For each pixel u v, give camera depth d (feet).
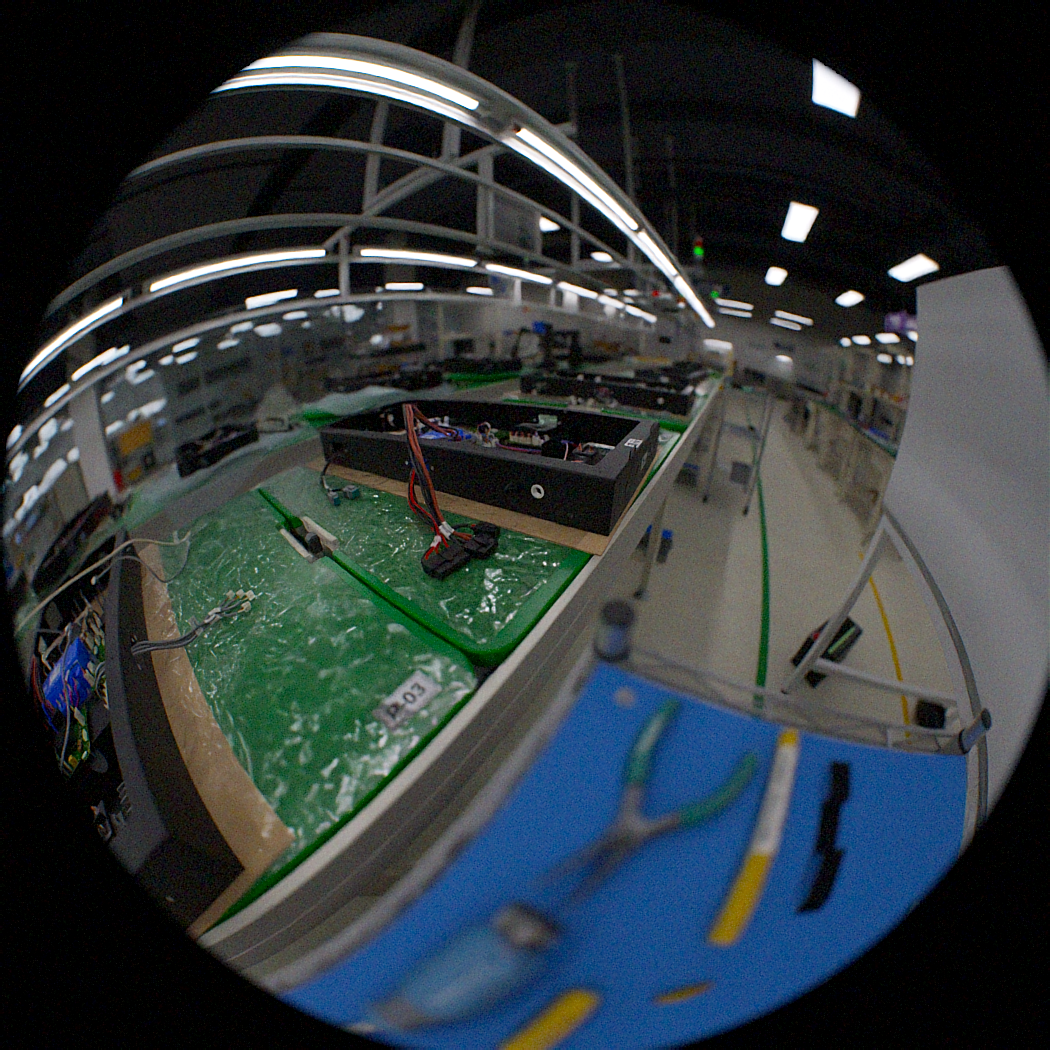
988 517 0.514
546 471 1.757
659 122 6.557
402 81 0.604
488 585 1.461
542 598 1.393
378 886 0.787
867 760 0.355
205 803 0.394
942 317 0.681
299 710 0.841
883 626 3.770
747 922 0.171
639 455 2.073
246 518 1.981
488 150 2.305
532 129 1.623
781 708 3.094
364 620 1.244
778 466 10.762
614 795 0.459
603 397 5.063
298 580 1.426
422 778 0.768
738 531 6.744
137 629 0.732
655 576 5.526
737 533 6.673
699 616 4.665
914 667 2.773
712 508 7.667
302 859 0.418
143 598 1.058
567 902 0.285
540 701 3.587
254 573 1.441
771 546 6.205
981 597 0.501
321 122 4.204
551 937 0.189
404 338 31.405
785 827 0.318
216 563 1.482
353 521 1.936
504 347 38.061
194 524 1.901
